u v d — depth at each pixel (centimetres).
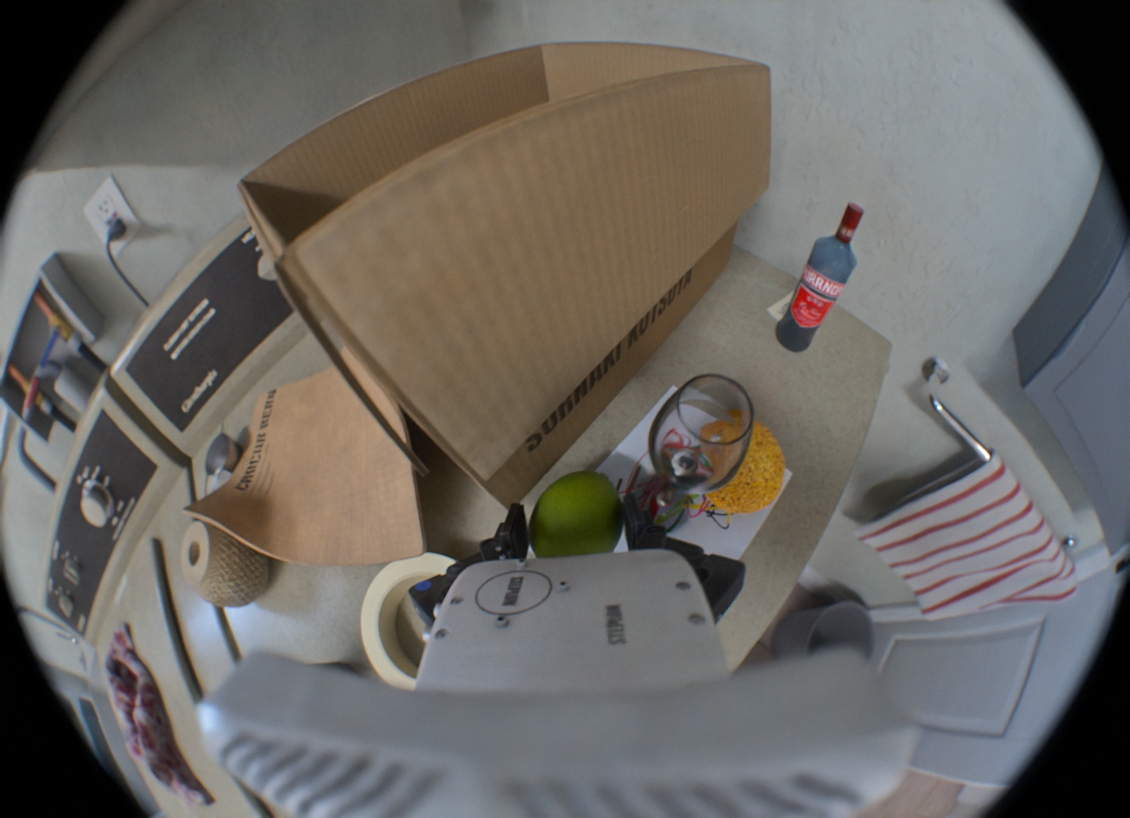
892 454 41.4
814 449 25.3
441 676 7.8
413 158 27.8
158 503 27.6
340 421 29.5
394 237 7.7
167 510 27.6
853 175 24.6
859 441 24.9
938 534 31.9
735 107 16.2
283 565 24.2
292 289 7.0
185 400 28.8
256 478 27.9
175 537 25.5
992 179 11.2
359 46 32.1
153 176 19.6
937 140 14.2
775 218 36.0
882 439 41.9
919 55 9.4
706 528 23.5
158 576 21.1
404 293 8.7
